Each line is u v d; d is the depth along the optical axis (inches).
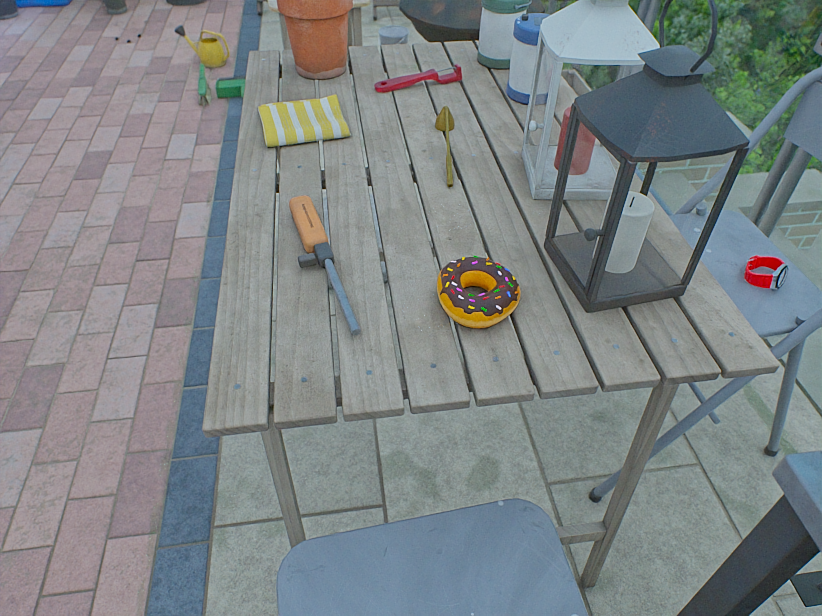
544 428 57.17
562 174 27.79
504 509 32.05
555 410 58.66
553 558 30.19
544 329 27.11
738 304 43.51
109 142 94.82
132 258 74.61
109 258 74.56
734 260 47.07
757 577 21.59
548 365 25.60
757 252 47.81
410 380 24.95
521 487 52.73
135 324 66.44
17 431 56.62
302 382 24.83
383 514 51.00
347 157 37.60
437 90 44.51
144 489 52.31
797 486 18.50
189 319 67.13
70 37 125.65
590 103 24.64
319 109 41.17
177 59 117.96
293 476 53.33
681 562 48.12
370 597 28.78
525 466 54.22
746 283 45.15
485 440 56.13
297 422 23.67
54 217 80.81
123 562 47.78
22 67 114.64
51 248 76.04
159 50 121.05
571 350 26.22
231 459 54.50
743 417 58.22
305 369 25.33
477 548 30.53
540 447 55.68
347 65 47.62
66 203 82.84
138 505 51.25
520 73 41.74
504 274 27.51
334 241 31.55
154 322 66.89
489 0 44.23
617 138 22.87
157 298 69.53
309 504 51.45
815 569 47.81
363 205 33.90
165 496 52.00
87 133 96.73
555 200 29.00
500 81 45.71
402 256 30.71
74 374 61.35
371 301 28.32
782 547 20.13
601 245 25.48
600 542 42.35
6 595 45.88
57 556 48.09
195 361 62.72
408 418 57.82
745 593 22.43
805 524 18.32
